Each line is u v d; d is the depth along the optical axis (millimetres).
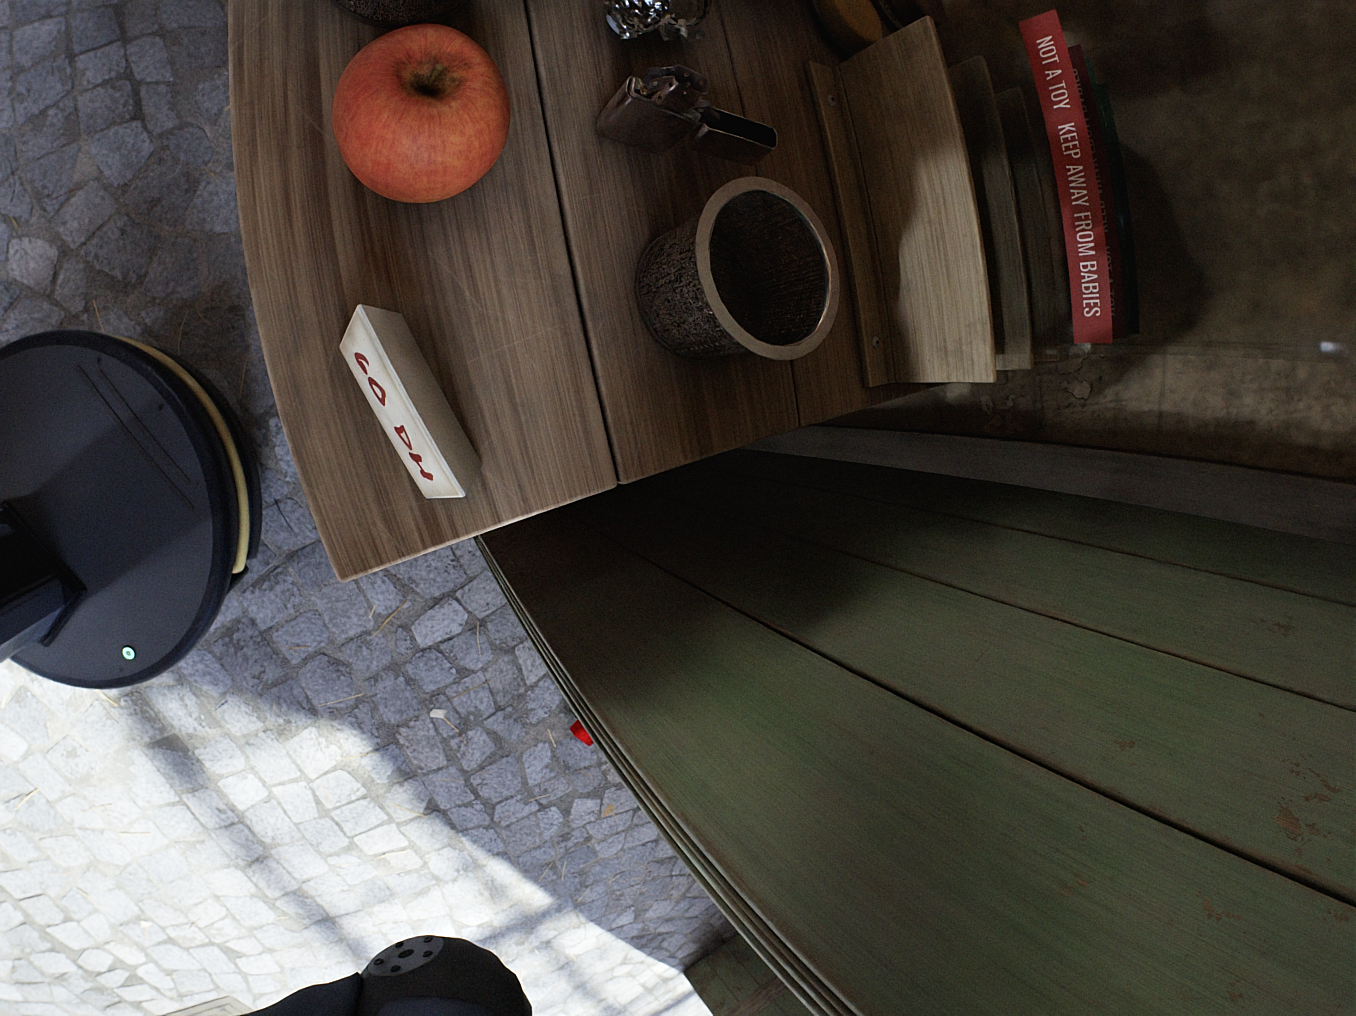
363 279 147
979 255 224
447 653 933
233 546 508
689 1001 1737
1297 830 64
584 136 179
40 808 403
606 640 274
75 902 419
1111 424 322
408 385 134
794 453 683
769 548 362
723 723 193
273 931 716
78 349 323
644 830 1328
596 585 350
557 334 194
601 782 1207
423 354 166
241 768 692
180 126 447
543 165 174
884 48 206
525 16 149
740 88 217
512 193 170
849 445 589
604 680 236
